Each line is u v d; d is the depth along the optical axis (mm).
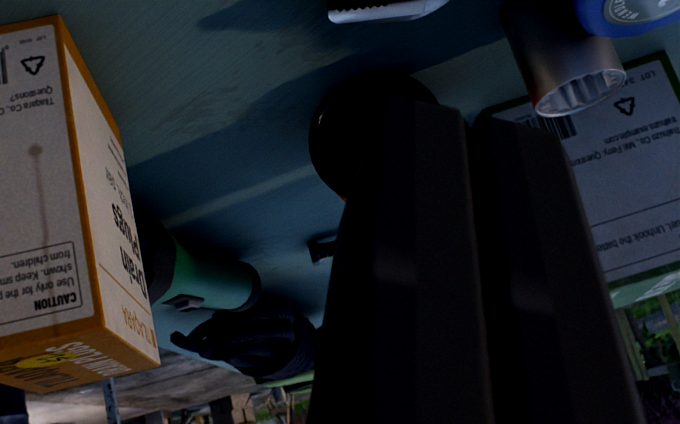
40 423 7291
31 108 224
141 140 338
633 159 383
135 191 392
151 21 255
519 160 58
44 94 226
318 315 893
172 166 374
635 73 395
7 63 229
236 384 8259
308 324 770
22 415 4622
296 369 761
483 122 61
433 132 58
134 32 258
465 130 61
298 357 735
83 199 215
